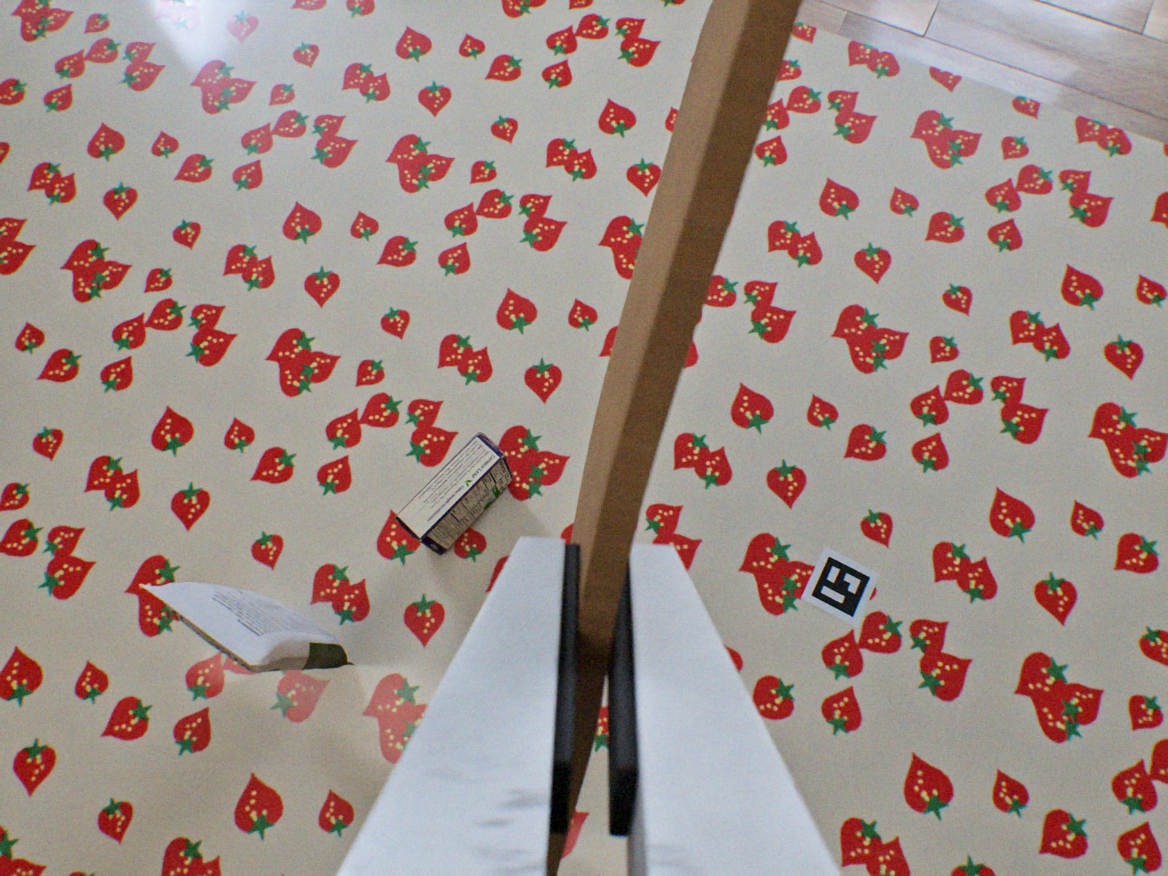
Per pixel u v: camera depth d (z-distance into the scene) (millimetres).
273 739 544
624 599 87
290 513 590
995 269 630
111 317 642
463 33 714
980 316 619
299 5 729
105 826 531
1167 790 518
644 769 67
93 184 679
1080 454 585
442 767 66
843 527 574
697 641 81
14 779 542
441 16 720
